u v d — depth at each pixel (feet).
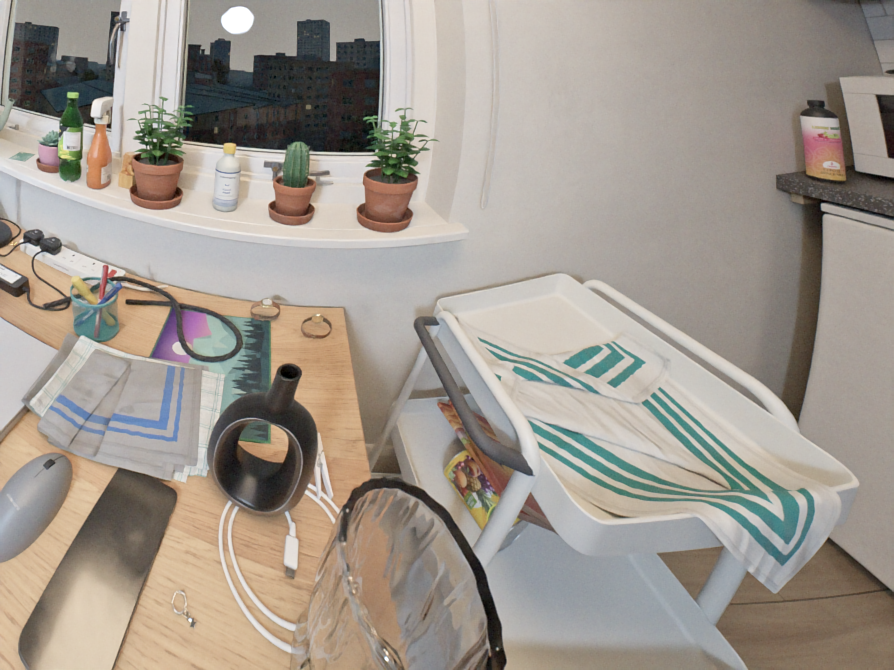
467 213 1.234
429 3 1.962
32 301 1.261
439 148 1.649
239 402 0.439
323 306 1.402
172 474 0.349
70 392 0.636
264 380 0.799
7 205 2.334
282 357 0.949
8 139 2.997
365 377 1.087
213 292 1.659
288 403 0.374
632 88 0.808
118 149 2.678
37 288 1.402
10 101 2.595
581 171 0.906
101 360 0.866
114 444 0.439
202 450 0.436
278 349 1.015
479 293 0.882
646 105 0.723
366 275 1.373
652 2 0.786
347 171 2.043
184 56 2.743
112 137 2.721
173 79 2.638
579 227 0.800
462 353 0.576
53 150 2.336
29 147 2.882
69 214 2.115
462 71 1.487
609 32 0.971
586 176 0.876
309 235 1.491
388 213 1.416
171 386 0.761
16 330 0.936
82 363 0.843
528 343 0.483
